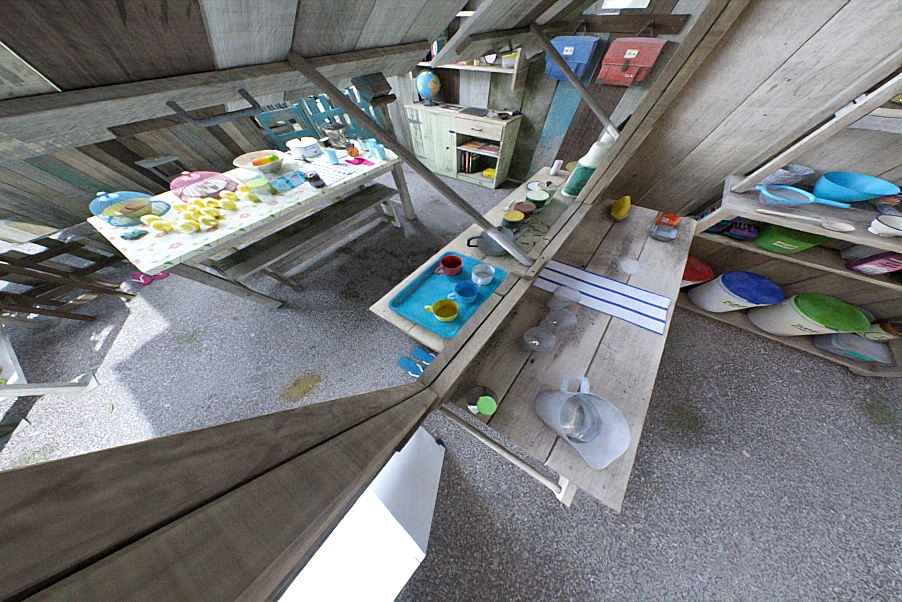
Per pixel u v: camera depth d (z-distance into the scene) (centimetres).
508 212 103.7
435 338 76.5
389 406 17.7
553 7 71.5
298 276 181.4
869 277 104.7
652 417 116.7
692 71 38.4
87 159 210.4
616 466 47.8
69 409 123.2
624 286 77.3
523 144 227.2
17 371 116.8
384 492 52.6
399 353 140.1
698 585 83.1
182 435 5.7
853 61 75.0
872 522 92.4
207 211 111.5
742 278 133.0
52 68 22.8
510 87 191.8
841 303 121.2
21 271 126.6
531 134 215.2
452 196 44.7
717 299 137.2
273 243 146.7
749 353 136.8
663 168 125.8
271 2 27.3
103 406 123.9
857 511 94.4
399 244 203.7
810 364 132.1
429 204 243.5
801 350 137.4
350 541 45.8
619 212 96.6
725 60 87.1
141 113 31.0
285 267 161.2
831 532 90.8
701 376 128.9
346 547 45.3
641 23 130.8
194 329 152.8
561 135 202.8
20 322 146.1
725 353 137.0
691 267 138.9
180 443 5.4
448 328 78.5
